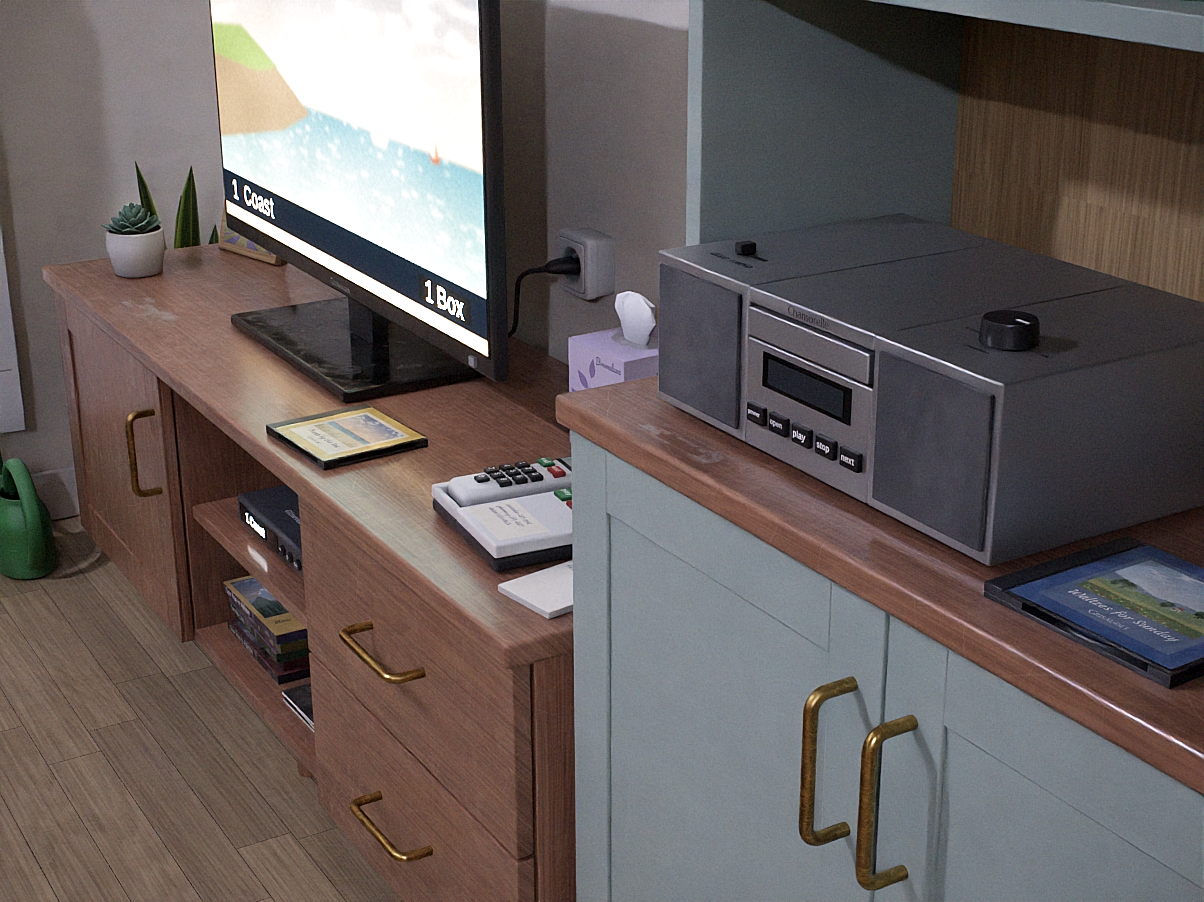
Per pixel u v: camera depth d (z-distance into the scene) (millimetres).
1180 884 962
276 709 2236
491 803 1631
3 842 2176
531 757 1578
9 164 2907
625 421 1382
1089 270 1314
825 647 1199
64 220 2980
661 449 1325
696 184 1429
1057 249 1469
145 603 2802
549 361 2246
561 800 1608
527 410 2073
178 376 2196
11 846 2168
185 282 2601
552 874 1629
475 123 1852
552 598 1583
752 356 1290
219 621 2460
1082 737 1000
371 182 2109
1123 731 957
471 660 1610
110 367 2515
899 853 1170
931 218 1562
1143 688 977
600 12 2051
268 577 2172
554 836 1616
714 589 1315
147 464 2442
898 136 1516
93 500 2747
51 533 2904
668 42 1943
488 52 1806
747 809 1332
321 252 2286
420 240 2021
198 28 3000
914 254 1359
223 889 2083
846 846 1222
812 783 1181
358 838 1965
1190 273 1355
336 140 2176
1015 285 1276
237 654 2376
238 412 2069
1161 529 1182
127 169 3009
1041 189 1472
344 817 1992
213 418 2095
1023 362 1109
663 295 1373
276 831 2197
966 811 1108
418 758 1766
